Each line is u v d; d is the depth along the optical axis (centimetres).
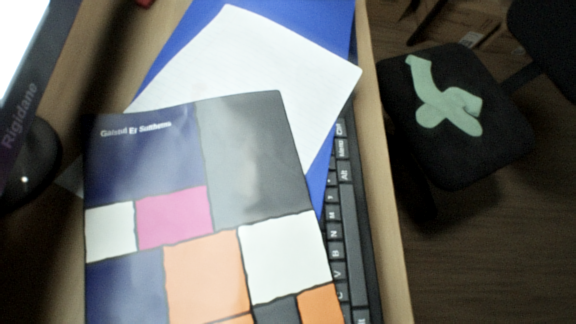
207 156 29.3
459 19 150.1
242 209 27.1
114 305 23.6
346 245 28.2
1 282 22.8
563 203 138.1
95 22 34.2
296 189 28.8
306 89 34.5
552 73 78.9
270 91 33.1
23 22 18.0
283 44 36.1
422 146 75.4
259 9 37.5
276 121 31.6
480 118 82.6
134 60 33.3
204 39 35.4
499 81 164.4
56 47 21.4
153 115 30.7
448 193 125.4
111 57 32.8
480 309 107.7
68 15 22.5
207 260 25.4
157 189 27.7
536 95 166.8
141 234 26.0
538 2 77.2
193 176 28.5
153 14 36.6
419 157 76.6
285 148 30.5
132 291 24.1
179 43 35.1
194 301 24.2
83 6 34.7
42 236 24.6
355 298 26.3
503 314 108.9
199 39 35.4
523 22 81.2
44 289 23.2
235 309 23.9
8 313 22.1
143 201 27.1
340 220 29.4
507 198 131.6
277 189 28.4
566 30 74.0
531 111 160.0
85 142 28.0
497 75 166.0
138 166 28.4
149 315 23.7
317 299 25.5
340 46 38.9
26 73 18.6
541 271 120.2
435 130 76.9
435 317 102.7
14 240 24.0
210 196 27.7
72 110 29.4
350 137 33.8
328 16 40.0
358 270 27.4
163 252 25.6
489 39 164.9
